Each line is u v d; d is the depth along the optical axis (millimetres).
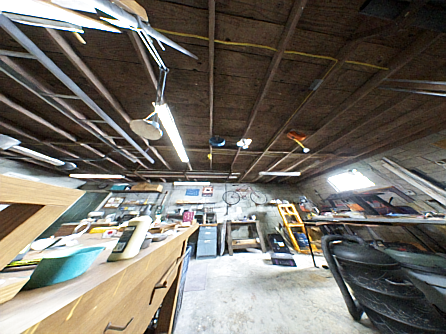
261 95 1077
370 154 2318
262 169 3107
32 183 162
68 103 1167
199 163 2655
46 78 986
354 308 748
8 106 1218
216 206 3227
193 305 940
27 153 169
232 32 765
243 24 734
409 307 643
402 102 1291
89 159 1789
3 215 160
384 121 1557
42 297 128
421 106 1326
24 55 696
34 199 165
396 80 896
